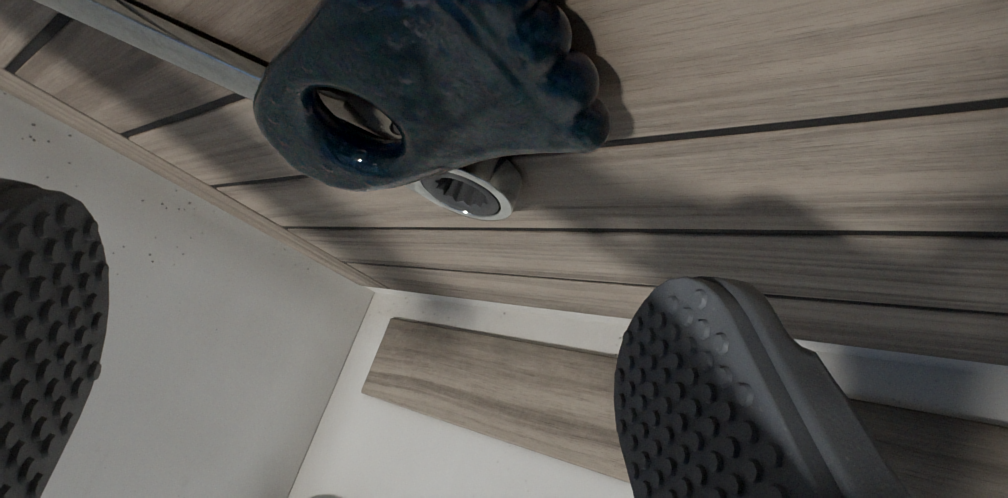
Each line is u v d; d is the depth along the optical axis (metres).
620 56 0.125
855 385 0.257
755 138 0.135
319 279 0.464
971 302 0.171
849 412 0.071
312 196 0.291
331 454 0.442
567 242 0.234
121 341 0.358
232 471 0.414
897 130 0.118
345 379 0.475
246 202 0.345
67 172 0.335
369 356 0.470
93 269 0.078
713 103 0.128
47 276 0.066
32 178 0.323
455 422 0.379
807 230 0.167
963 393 0.233
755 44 0.109
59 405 0.073
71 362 0.075
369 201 0.269
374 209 0.278
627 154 0.160
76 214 0.071
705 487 0.079
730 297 0.083
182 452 0.388
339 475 0.426
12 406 0.063
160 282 0.374
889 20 0.095
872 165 0.130
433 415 0.394
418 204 0.251
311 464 0.451
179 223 0.382
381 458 0.409
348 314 0.486
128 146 0.317
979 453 0.219
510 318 0.399
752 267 0.199
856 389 0.256
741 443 0.074
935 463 0.225
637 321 0.102
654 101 0.135
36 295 0.064
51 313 0.067
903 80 0.105
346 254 0.383
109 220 0.351
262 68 0.174
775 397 0.070
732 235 0.184
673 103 0.133
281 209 0.333
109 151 0.350
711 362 0.082
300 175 0.270
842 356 0.265
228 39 0.174
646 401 0.097
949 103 0.107
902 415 0.238
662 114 0.138
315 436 0.464
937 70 0.101
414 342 0.440
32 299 0.064
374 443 0.420
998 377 0.229
